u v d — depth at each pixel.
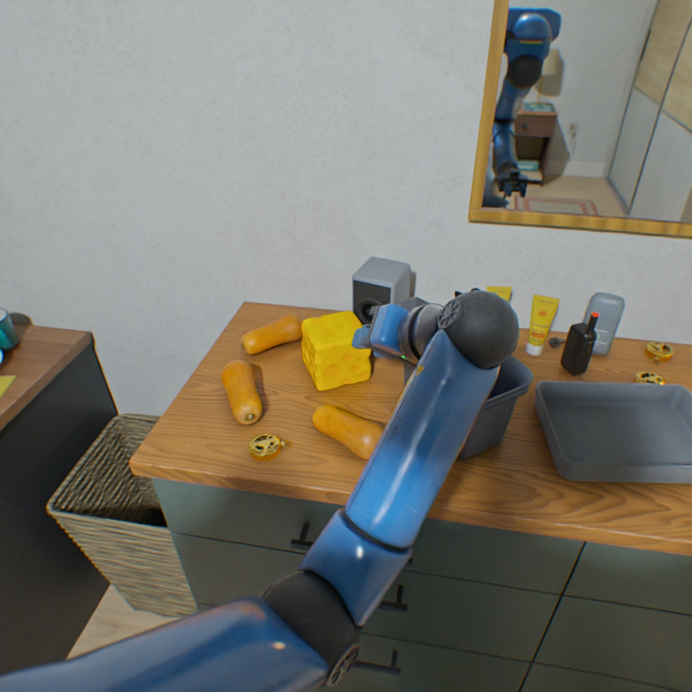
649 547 0.717
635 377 0.961
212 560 0.971
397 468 0.472
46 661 1.330
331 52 0.889
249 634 0.380
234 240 1.134
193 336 1.314
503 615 0.910
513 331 0.476
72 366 1.309
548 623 0.913
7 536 1.154
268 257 1.144
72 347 1.287
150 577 1.337
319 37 0.878
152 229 1.154
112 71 0.968
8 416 1.109
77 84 0.994
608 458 0.813
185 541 0.948
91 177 1.105
